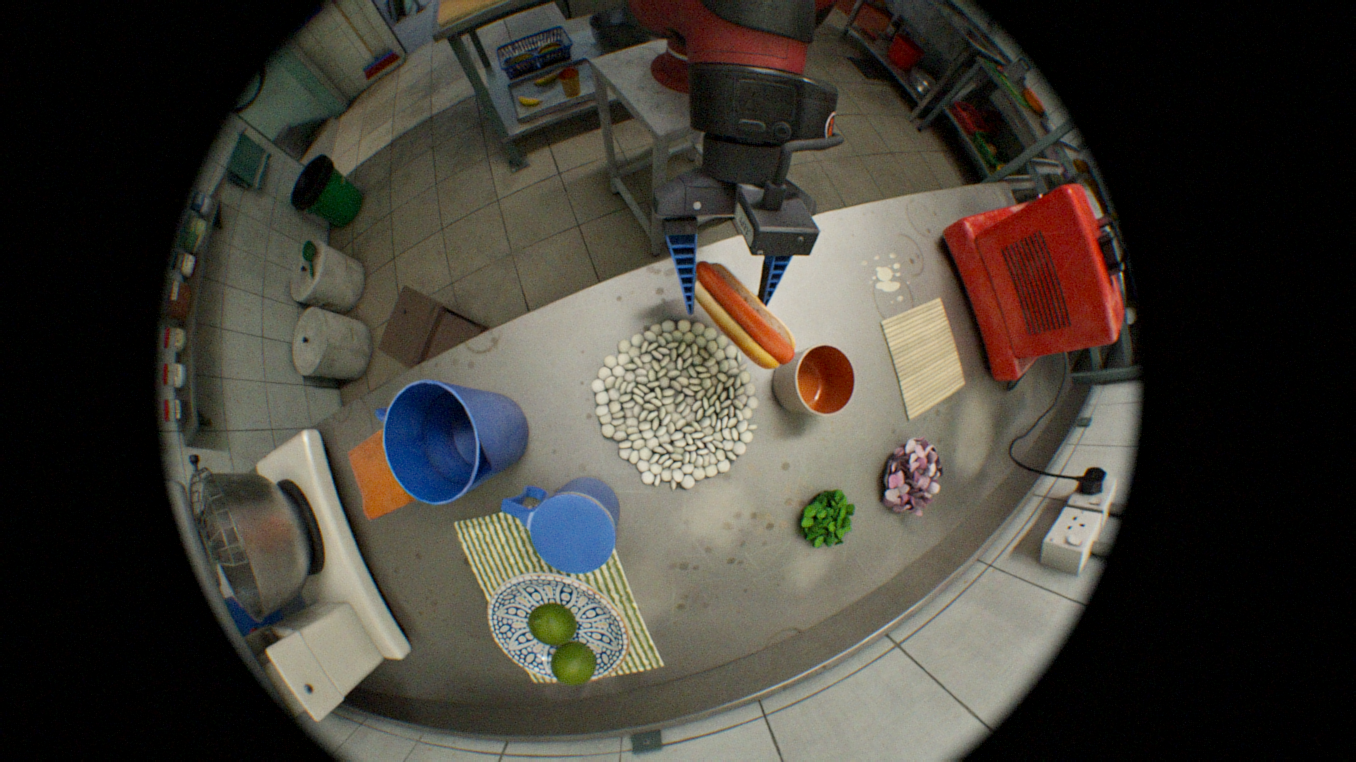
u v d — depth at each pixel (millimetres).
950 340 438
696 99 190
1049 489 304
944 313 442
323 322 1007
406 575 415
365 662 297
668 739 291
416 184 1395
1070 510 200
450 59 1485
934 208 462
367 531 420
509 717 357
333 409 1232
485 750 280
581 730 320
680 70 617
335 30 767
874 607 374
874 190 1391
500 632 380
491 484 428
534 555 417
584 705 380
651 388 438
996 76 614
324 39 764
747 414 422
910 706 182
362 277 1331
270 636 186
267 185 806
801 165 1395
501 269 1354
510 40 1488
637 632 408
